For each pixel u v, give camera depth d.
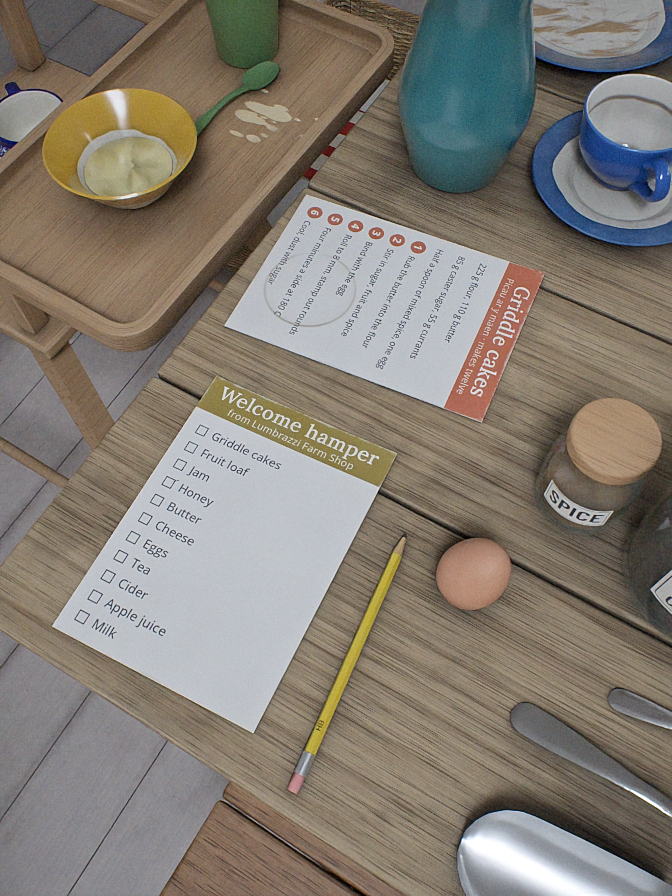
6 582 0.534
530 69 0.594
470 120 0.599
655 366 0.605
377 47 0.772
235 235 0.660
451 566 0.494
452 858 0.458
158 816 1.155
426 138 0.625
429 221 0.671
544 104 0.732
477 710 0.494
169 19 0.779
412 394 0.594
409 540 0.545
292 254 0.655
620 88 0.655
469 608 0.500
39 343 0.849
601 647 0.511
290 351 0.614
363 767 0.480
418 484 0.563
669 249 0.655
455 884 0.452
